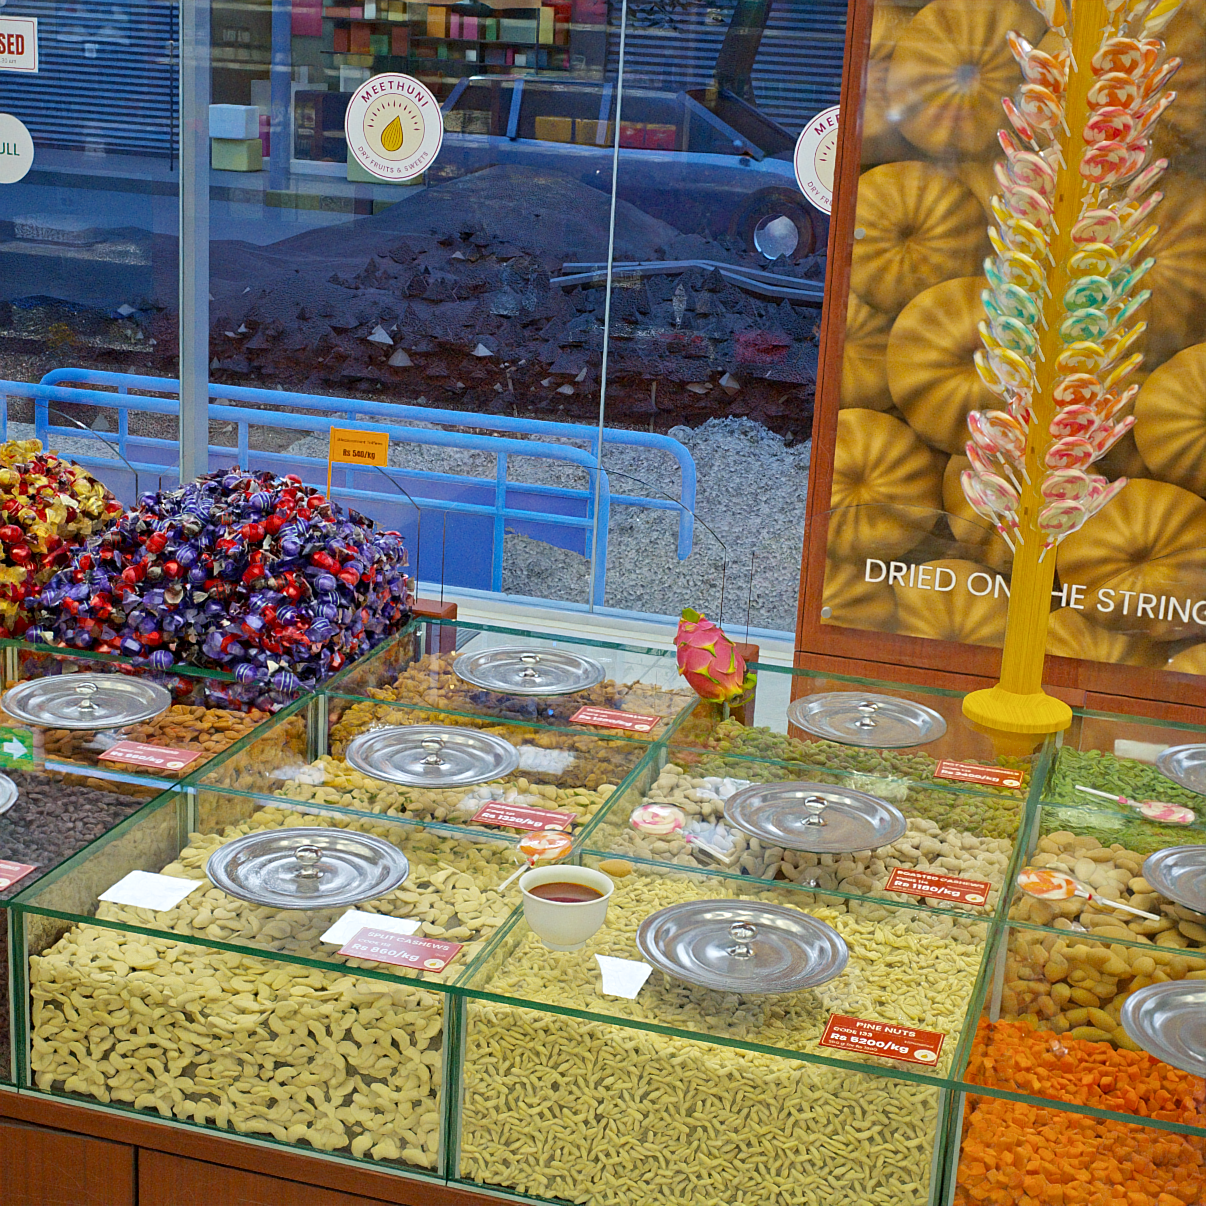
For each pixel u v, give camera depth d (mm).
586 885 1846
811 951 1856
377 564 2610
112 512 2818
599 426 5765
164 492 2706
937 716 2476
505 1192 1784
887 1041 1681
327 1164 1823
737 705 2465
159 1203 1892
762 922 1905
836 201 3781
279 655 2492
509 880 1940
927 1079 1633
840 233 3793
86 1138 1893
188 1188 1878
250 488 2614
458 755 2285
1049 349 2363
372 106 5723
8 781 2113
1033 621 2446
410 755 2276
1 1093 1908
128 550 2639
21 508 2676
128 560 2565
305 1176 1833
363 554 2596
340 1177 1823
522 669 2589
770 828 2132
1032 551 2424
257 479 2721
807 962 1835
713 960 1825
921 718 2477
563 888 1840
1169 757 2381
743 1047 1673
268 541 2552
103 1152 1893
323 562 2551
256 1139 1845
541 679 2554
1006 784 2267
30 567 2645
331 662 2520
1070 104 2296
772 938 1876
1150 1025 1750
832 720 2468
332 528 2584
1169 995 1791
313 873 1947
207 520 2578
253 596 2511
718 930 1888
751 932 1827
